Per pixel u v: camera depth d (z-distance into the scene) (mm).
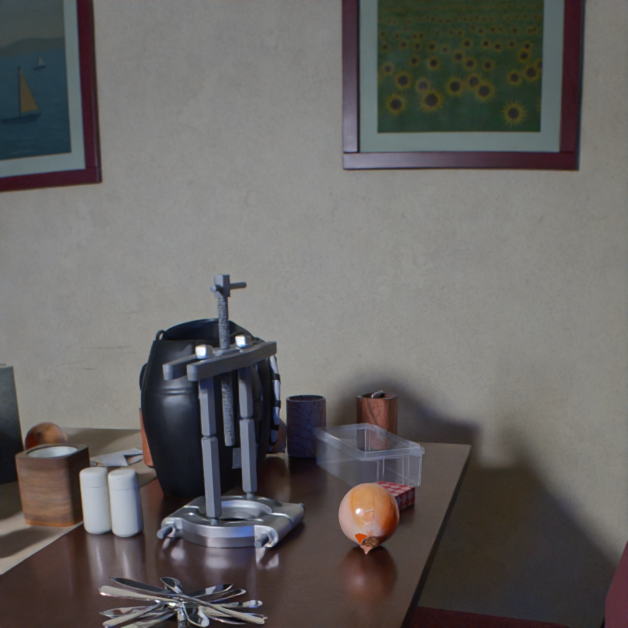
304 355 1899
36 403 2103
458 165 1648
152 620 846
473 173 1667
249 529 1064
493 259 1725
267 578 971
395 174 1702
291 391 1939
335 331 1862
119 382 2028
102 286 1943
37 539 1102
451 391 1855
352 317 1841
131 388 2027
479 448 1890
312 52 1639
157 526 1151
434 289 1778
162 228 1857
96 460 1391
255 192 1781
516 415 1842
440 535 1155
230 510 1158
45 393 2086
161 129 1769
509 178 1654
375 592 932
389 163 1676
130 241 1885
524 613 2018
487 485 1919
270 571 992
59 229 1910
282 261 1827
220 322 1023
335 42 1621
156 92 1738
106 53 1725
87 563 1019
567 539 1923
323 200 1756
